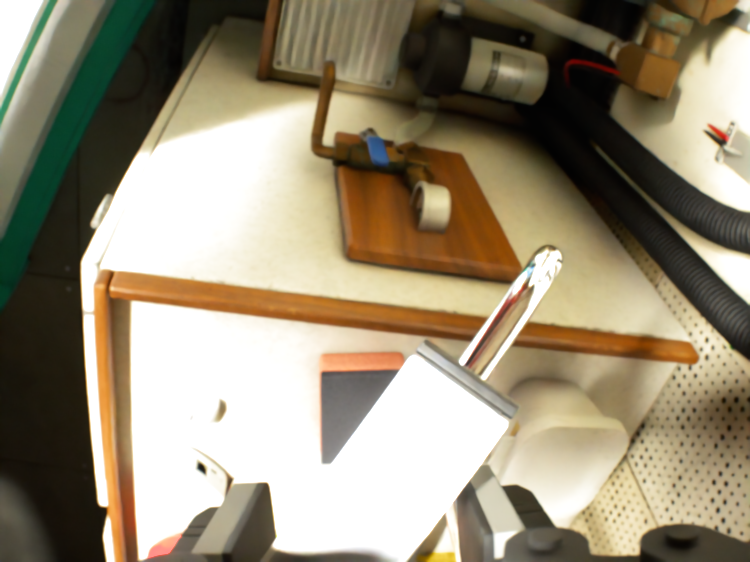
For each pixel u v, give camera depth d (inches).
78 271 59.57
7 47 15.25
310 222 23.00
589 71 30.15
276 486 24.42
